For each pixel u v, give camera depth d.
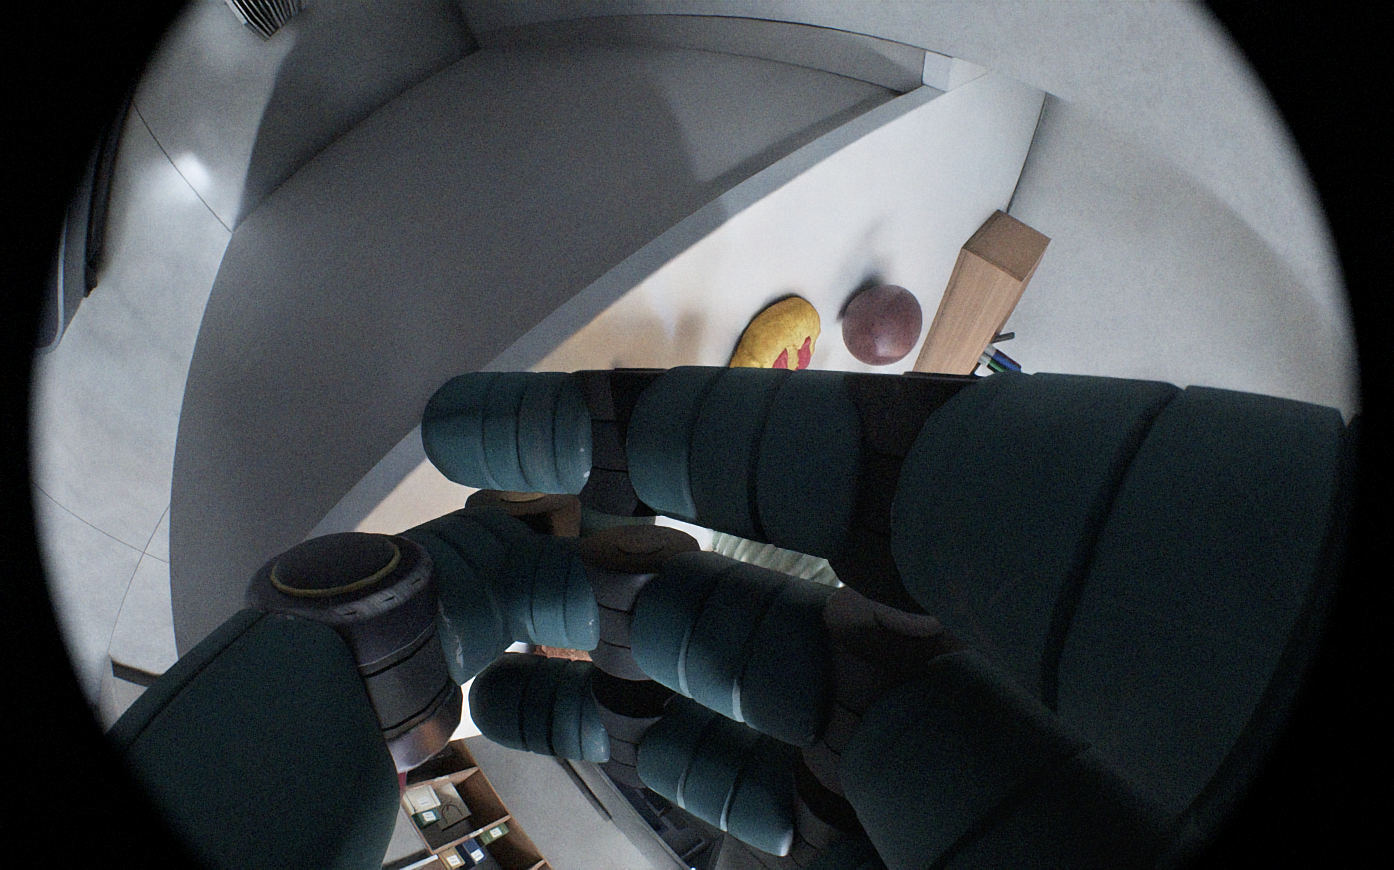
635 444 0.068
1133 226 0.370
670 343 0.200
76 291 0.191
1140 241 0.373
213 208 0.452
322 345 0.215
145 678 0.601
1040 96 0.340
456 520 0.087
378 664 0.051
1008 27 0.148
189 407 0.242
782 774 0.068
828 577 0.326
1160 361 0.440
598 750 0.085
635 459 0.068
